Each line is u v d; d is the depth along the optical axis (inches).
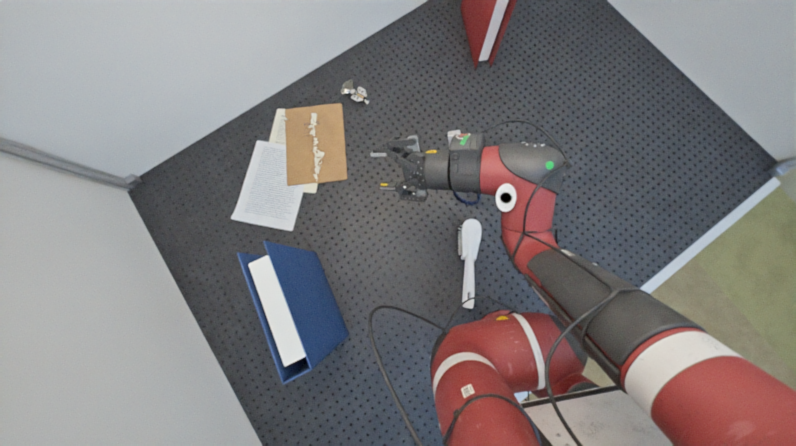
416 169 20.18
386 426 30.70
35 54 22.20
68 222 26.90
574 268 13.38
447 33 40.75
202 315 33.23
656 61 39.47
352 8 35.54
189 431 24.72
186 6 25.41
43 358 19.28
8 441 15.82
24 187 25.31
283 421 30.90
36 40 21.62
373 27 39.97
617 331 10.01
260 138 37.73
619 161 36.55
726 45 33.96
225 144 37.60
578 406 15.52
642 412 14.02
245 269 22.17
